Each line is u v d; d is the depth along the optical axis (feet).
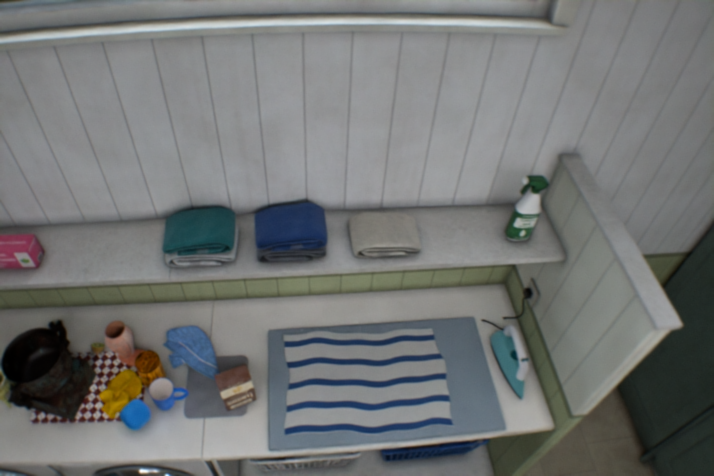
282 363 6.271
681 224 6.628
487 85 4.714
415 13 4.244
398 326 6.690
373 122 4.940
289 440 5.615
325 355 6.361
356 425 5.756
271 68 4.390
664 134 5.345
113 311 6.731
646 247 6.959
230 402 5.713
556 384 5.788
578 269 5.234
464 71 4.579
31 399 5.426
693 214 6.484
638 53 4.535
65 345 5.779
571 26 4.288
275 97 4.622
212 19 4.051
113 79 4.292
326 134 5.000
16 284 4.956
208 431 5.683
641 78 4.756
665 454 7.692
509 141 5.265
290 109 4.738
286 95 4.617
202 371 6.155
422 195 5.769
